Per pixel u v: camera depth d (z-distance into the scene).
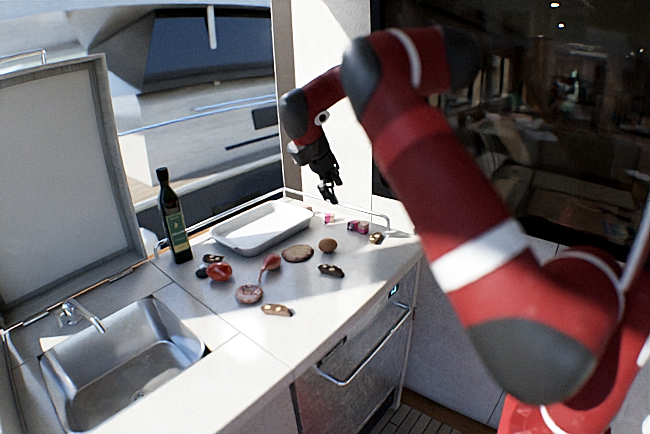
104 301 0.793
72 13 2.045
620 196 2.439
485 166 3.205
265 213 1.240
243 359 0.636
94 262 0.893
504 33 3.349
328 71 0.791
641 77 3.940
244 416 0.535
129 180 3.239
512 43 4.264
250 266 0.942
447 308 1.222
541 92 4.297
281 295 0.821
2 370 0.492
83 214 0.832
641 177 3.136
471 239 0.311
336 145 1.281
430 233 0.340
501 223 0.311
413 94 0.357
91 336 0.706
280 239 1.048
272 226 1.149
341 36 1.084
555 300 0.287
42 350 0.613
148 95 2.877
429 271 1.217
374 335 0.932
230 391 0.564
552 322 0.277
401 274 0.919
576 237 0.829
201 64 3.073
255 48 3.534
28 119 0.642
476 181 0.326
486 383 1.217
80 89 0.728
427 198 0.337
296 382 0.673
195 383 0.577
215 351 0.654
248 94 3.678
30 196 0.697
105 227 0.897
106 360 0.748
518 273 0.295
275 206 1.258
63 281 0.822
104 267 0.897
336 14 1.060
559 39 3.687
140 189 2.949
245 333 0.703
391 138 0.361
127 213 0.912
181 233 0.931
